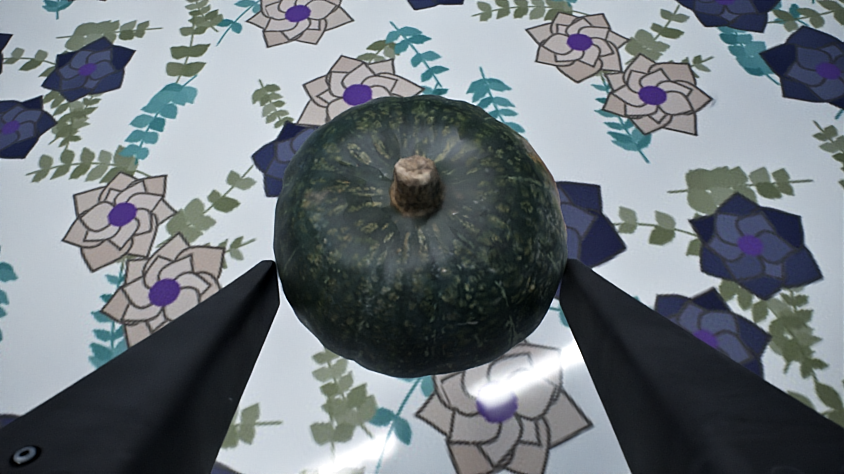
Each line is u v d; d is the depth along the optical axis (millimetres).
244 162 341
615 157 325
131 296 299
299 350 278
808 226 295
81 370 279
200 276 302
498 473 243
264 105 364
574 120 341
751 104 339
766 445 75
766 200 304
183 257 309
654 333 105
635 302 119
